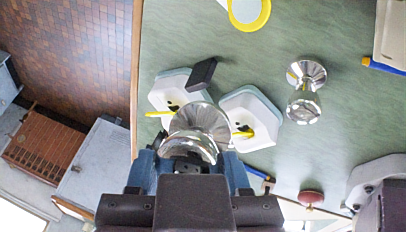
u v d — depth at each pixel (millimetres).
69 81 2179
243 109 408
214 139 240
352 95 384
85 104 2404
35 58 2054
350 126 437
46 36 1793
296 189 671
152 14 376
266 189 661
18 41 1932
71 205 1869
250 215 132
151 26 394
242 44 376
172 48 418
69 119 2729
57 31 1721
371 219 448
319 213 743
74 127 2698
